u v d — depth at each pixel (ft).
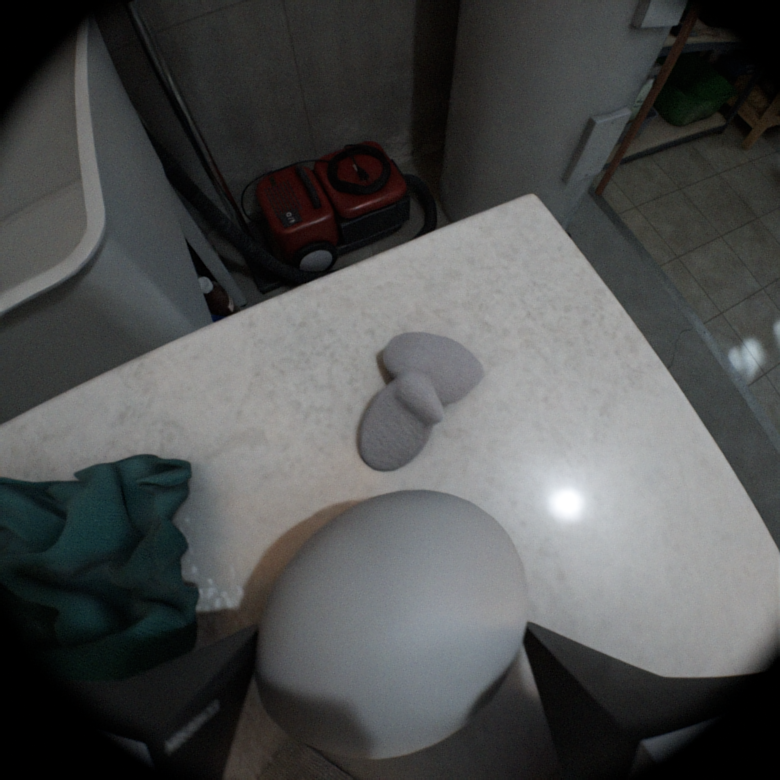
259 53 2.878
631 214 4.397
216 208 3.024
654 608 0.446
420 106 4.023
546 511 0.487
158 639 0.357
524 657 0.431
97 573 0.430
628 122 4.315
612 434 0.519
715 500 0.488
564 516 0.485
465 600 0.282
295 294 0.589
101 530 0.404
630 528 0.479
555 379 0.545
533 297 0.588
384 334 0.567
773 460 3.450
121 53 2.389
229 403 0.533
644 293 4.046
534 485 0.498
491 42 2.471
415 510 0.335
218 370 0.548
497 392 0.538
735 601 0.444
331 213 3.593
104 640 0.343
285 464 0.506
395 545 0.303
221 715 0.255
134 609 0.413
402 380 0.493
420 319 0.575
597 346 0.562
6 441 0.510
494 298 0.587
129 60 2.461
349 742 0.258
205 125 3.186
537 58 2.374
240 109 3.212
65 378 1.185
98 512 0.412
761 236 4.343
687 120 4.568
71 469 0.500
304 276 3.794
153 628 0.356
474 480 0.500
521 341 0.564
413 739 0.261
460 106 3.146
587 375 0.547
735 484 0.495
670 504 0.488
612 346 0.562
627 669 0.252
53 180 2.152
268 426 0.522
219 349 0.559
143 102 2.772
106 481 0.440
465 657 0.268
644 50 2.273
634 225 4.344
